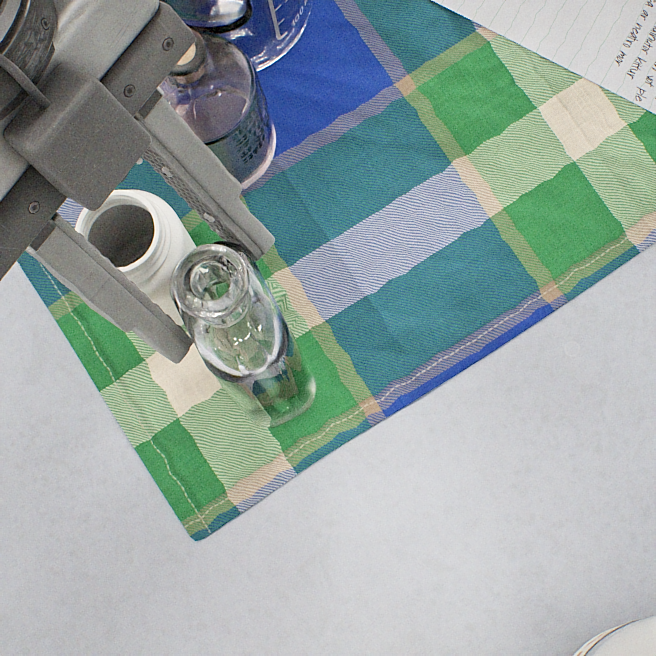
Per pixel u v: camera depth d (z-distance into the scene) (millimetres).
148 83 523
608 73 716
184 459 692
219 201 581
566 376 688
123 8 502
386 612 672
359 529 680
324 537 681
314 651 670
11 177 500
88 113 484
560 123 713
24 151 483
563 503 676
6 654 680
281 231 712
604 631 616
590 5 724
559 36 722
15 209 507
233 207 588
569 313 694
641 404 683
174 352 598
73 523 690
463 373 692
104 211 643
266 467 689
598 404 684
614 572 668
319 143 720
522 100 717
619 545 670
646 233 698
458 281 700
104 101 486
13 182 502
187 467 691
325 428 690
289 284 704
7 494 696
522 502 677
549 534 674
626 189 703
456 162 713
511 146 712
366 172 715
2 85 474
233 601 678
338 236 709
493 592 670
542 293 696
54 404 703
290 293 703
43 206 514
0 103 477
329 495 685
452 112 718
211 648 674
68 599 683
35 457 698
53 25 487
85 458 696
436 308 698
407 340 696
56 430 700
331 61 728
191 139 561
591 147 709
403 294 701
